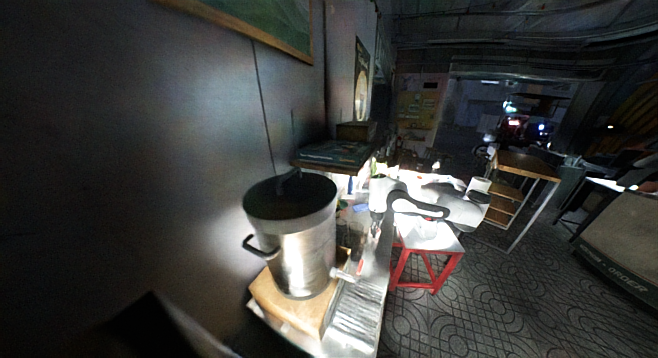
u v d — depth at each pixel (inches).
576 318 35.39
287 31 16.56
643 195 38.04
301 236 11.72
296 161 22.83
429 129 166.64
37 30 4.69
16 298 5.16
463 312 41.87
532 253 58.35
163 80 8.67
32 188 5.04
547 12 60.52
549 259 54.60
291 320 16.24
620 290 39.57
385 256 27.39
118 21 6.11
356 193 48.21
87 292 6.68
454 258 38.11
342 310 18.98
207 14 9.36
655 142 70.07
